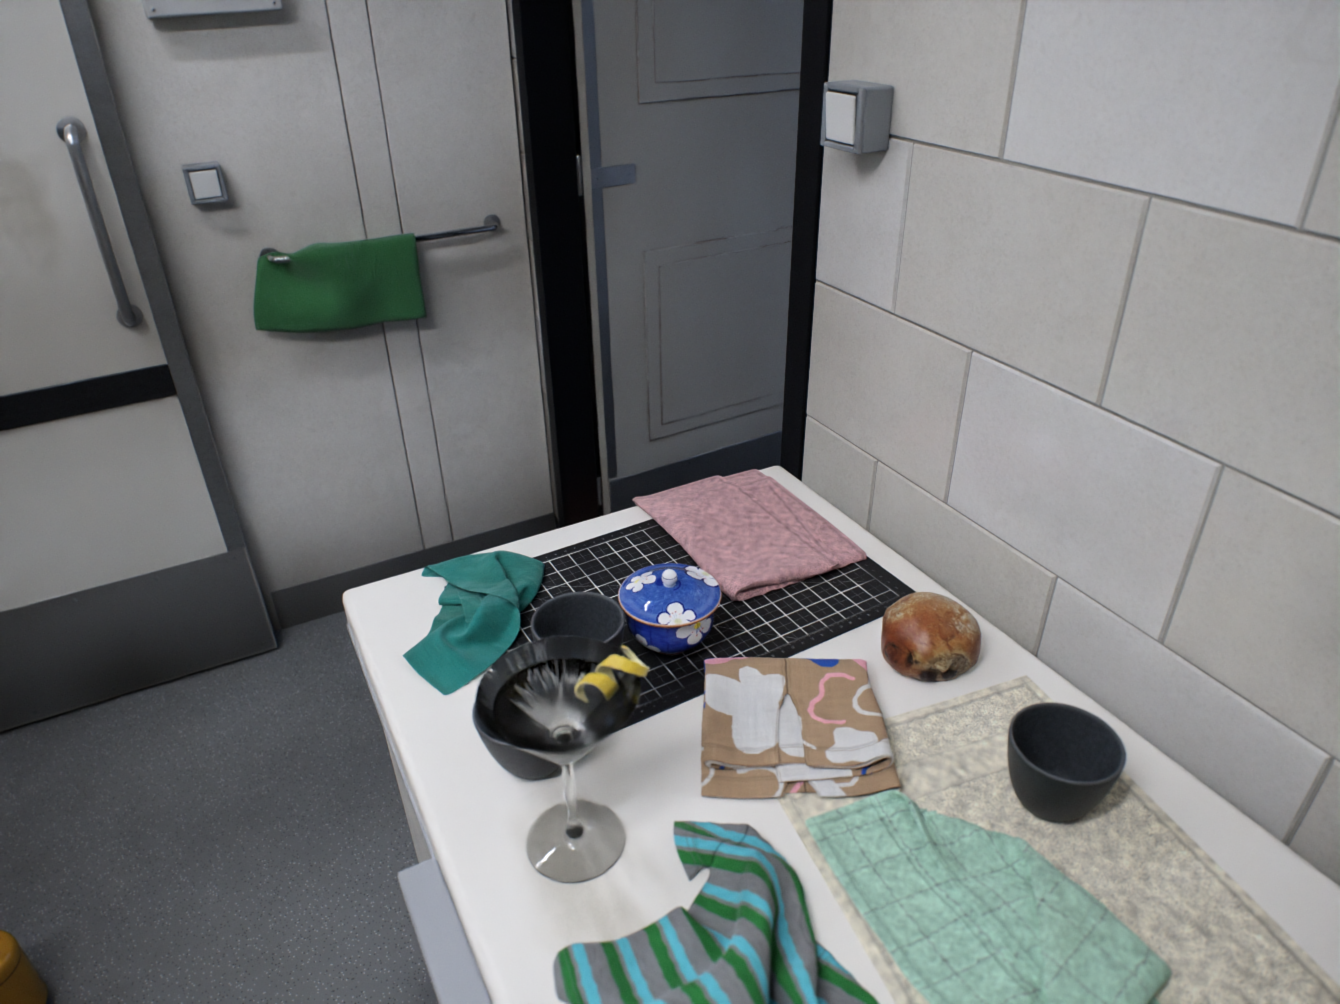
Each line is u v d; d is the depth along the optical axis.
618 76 1.956
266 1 1.637
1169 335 0.766
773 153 2.247
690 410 2.473
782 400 2.635
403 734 0.829
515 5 1.853
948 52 0.897
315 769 1.904
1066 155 0.809
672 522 1.095
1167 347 0.771
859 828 0.723
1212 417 0.750
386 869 1.689
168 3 1.566
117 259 1.686
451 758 0.803
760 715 0.830
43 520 1.830
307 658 2.213
